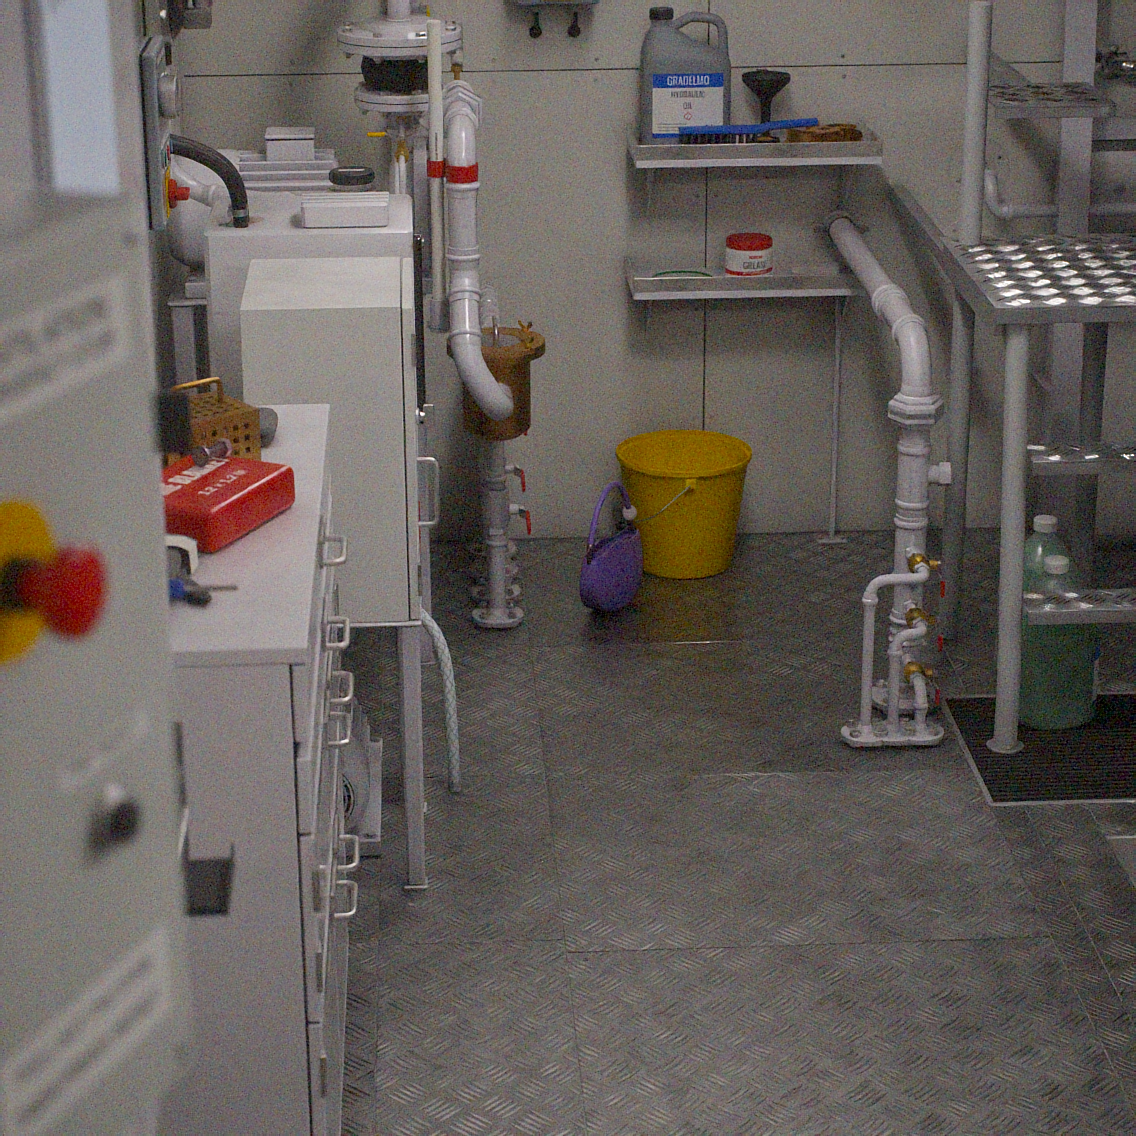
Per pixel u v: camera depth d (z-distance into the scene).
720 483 5.652
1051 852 4.504
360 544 4.180
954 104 5.696
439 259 4.954
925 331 4.899
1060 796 4.713
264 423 3.605
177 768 2.222
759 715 5.054
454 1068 3.865
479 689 5.181
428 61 4.833
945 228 5.789
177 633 2.969
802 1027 3.968
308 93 5.615
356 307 4.048
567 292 5.794
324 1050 3.125
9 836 1.194
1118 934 4.231
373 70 4.978
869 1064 3.868
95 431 1.221
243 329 4.050
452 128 4.871
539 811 4.668
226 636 2.959
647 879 4.421
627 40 5.612
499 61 5.613
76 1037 1.272
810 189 5.743
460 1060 3.886
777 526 6.007
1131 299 4.706
